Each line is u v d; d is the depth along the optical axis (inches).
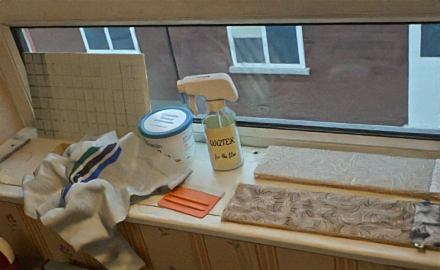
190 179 39.71
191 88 36.61
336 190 35.84
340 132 38.76
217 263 38.62
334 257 33.78
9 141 49.51
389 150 37.42
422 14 31.61
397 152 37.26
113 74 43.57
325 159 38.01
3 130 49.36
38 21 43.63
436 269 29.51
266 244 33.74
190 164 41.34
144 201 38.44
